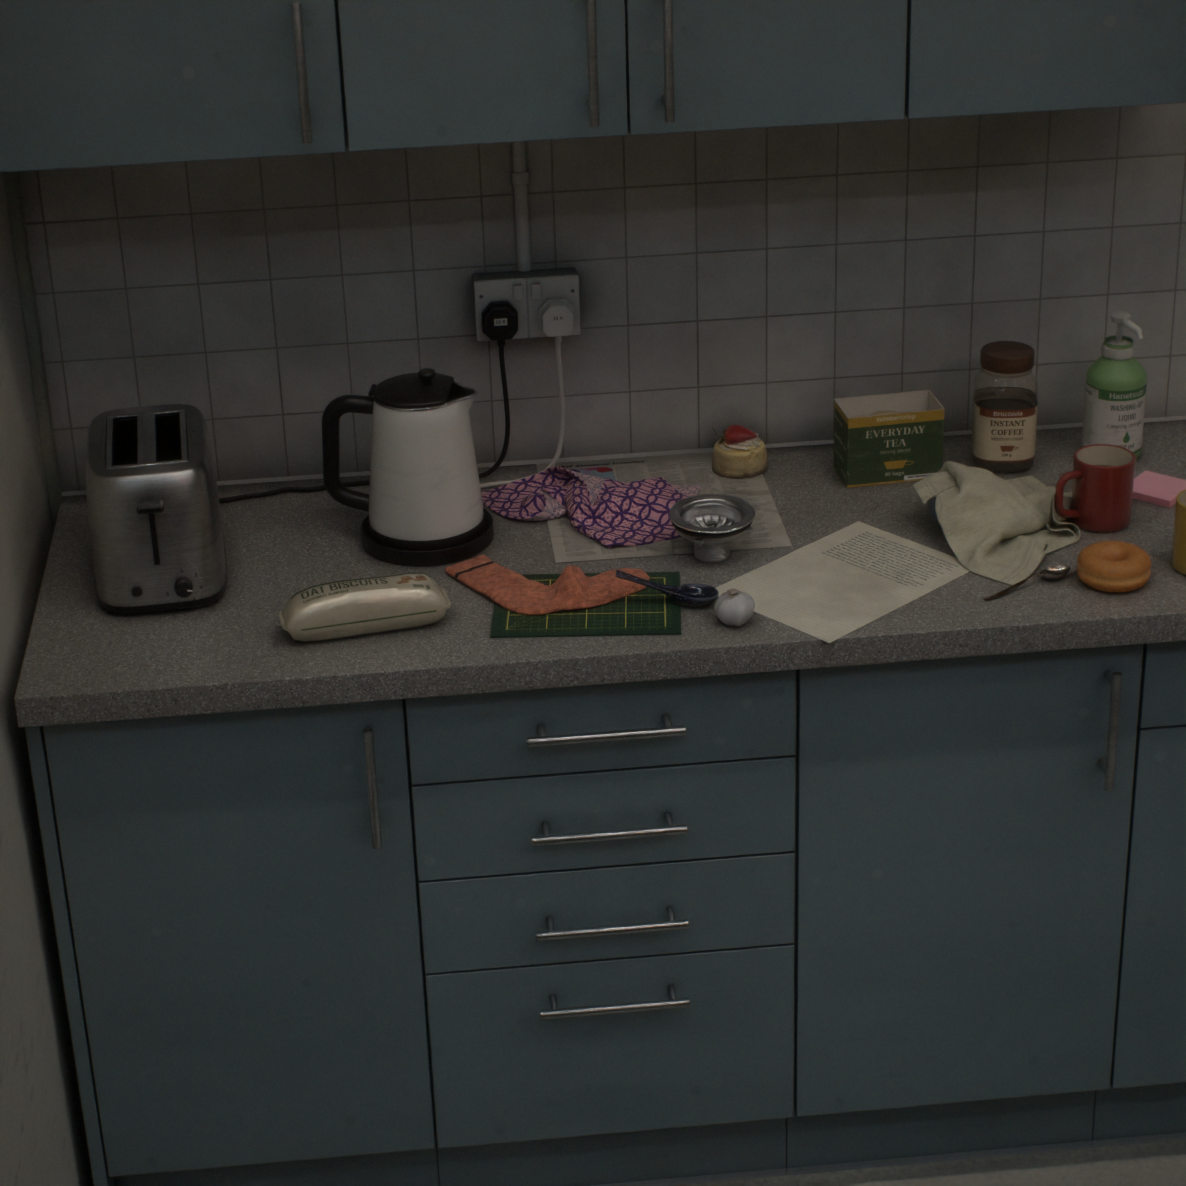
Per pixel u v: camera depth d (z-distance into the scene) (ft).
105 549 10.212
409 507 10.628
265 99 9.773
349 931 10.500
